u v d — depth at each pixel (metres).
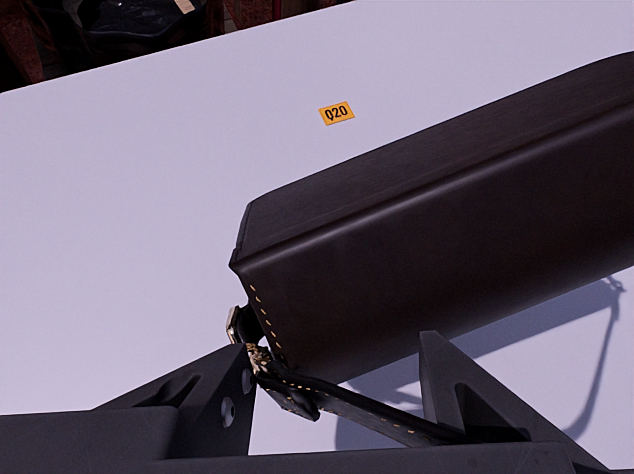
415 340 0.162
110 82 0.463
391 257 0.150
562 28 0.553
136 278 0.386
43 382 0.348
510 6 0.560
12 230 0.393
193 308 0.381
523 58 0.527
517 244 0.153
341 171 0.239
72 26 0.586
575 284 0.167
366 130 0.468
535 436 0.095
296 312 0.151
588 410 0.377
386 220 0.147
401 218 0.148
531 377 0.383
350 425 0.356
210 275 0.393
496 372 0.382
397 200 0.148
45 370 0.352
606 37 0.554
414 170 0.177
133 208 0.411
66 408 0.343
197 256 0.399
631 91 0.163
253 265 0.147
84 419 0.078
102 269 0.387
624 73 0.200
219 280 0.392
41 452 0.074
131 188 0.419
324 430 0.353
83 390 0.349
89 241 0.395
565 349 0.395
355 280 0.151
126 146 0.435
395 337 0.159
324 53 0.503
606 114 0.148
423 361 0.116
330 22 0.522
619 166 0.150
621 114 0.147
